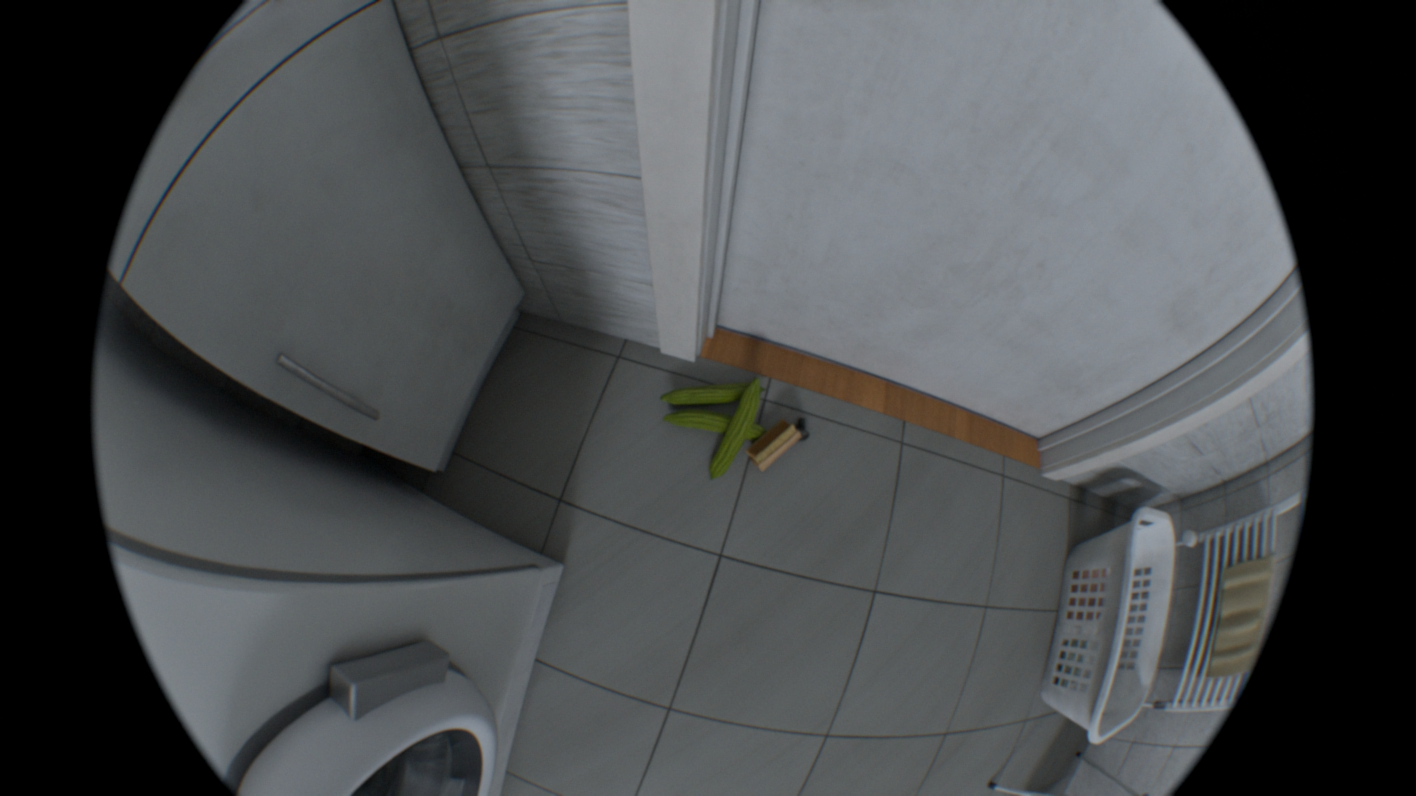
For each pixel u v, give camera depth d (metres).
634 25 0.193
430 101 0.275
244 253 0.133
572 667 0.528
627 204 0.409
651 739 0.485
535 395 0.703
